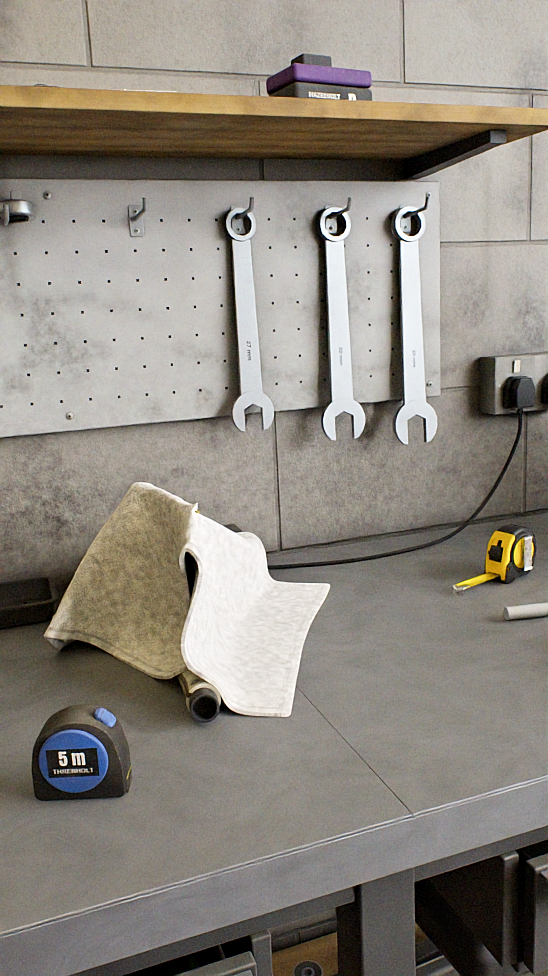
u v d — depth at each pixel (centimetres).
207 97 85.1
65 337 106.5
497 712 74.1
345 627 95.1
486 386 130.8
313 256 116.5
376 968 65.6
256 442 120.7
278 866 56.7
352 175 118.4
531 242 131.1
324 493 126.1
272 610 100.5
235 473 120.4
